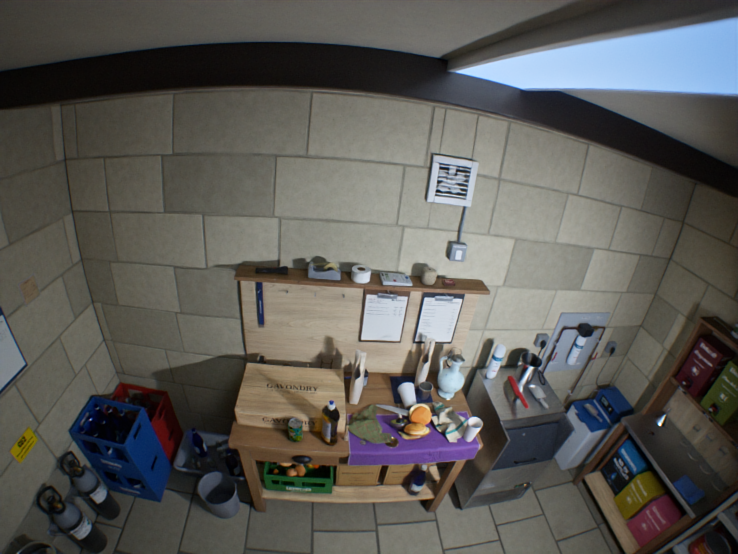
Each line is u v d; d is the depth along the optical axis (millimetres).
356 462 1496
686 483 1221
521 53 548
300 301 1758
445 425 1616
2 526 804
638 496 1553
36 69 793
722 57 241
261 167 1476
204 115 1341
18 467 954
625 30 282
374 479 1857
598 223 1724
